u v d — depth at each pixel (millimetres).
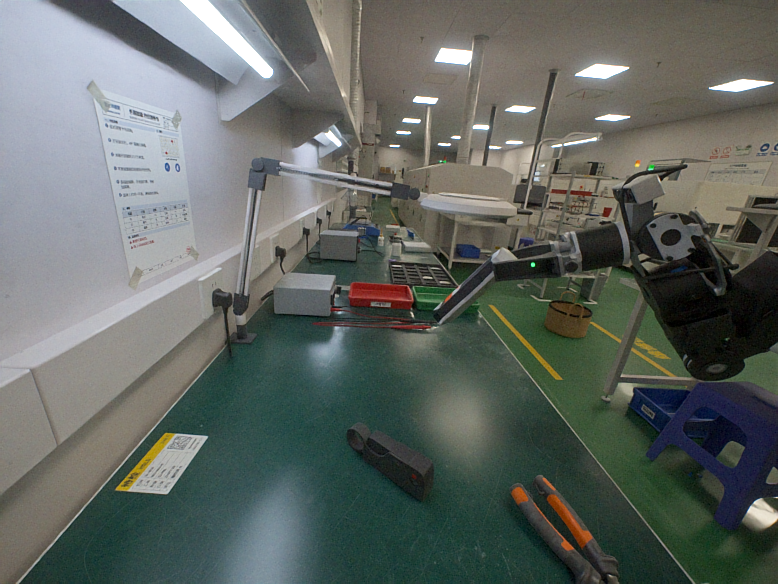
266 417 564
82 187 392
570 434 581
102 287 431
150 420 547
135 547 360
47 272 355
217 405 583
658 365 2365
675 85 5803
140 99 479
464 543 391
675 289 397
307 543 378
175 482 437
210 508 408
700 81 5519
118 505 402
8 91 307
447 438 550
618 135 10258
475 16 3988
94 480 437
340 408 600
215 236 739
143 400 526
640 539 412
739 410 1204
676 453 1551
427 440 542
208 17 398
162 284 541
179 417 549
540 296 3625
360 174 8940
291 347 795
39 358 322
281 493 434
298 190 1543
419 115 10236
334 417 577
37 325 348
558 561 380
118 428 475
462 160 5039
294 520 401
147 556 353
